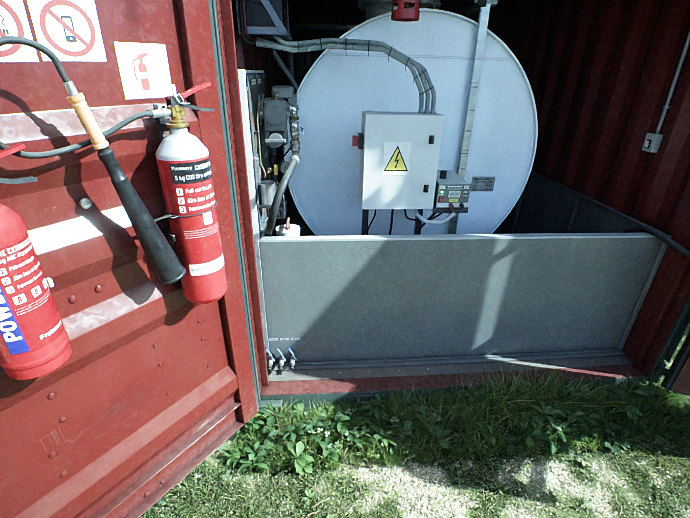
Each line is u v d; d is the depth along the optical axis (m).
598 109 2.672
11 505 1.085
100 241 1.082
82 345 1.117
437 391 2.169
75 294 1.093
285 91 1.980
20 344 0.843
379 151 1.943
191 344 1.515
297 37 6.300
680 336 2.073
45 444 1.127
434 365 2.320
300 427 1.943
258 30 1.642
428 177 2.024
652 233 2.083
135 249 1.182
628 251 2.119
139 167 1.143
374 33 2.087
